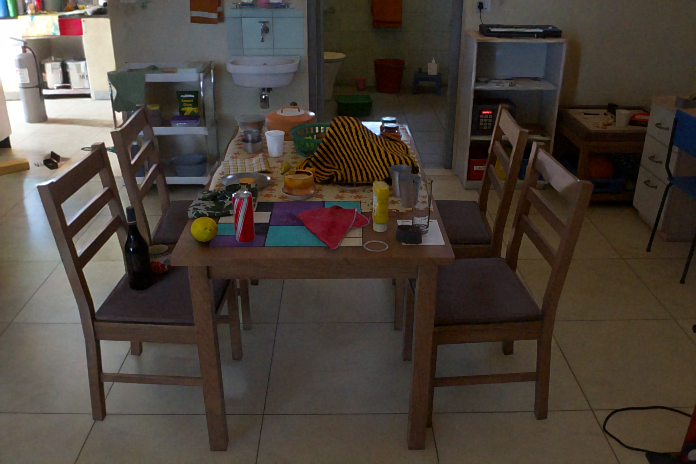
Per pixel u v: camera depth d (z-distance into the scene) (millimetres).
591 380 2496
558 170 2102
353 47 7042
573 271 3305
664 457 2100
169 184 4415
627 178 4149
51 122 5866
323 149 2364
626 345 2708
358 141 2304
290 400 2389
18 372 2518
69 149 5129
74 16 6240
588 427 2255
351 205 2142
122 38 4172
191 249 1846
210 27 4155
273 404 2368
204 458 2118
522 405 2365
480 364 2592
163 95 4336
